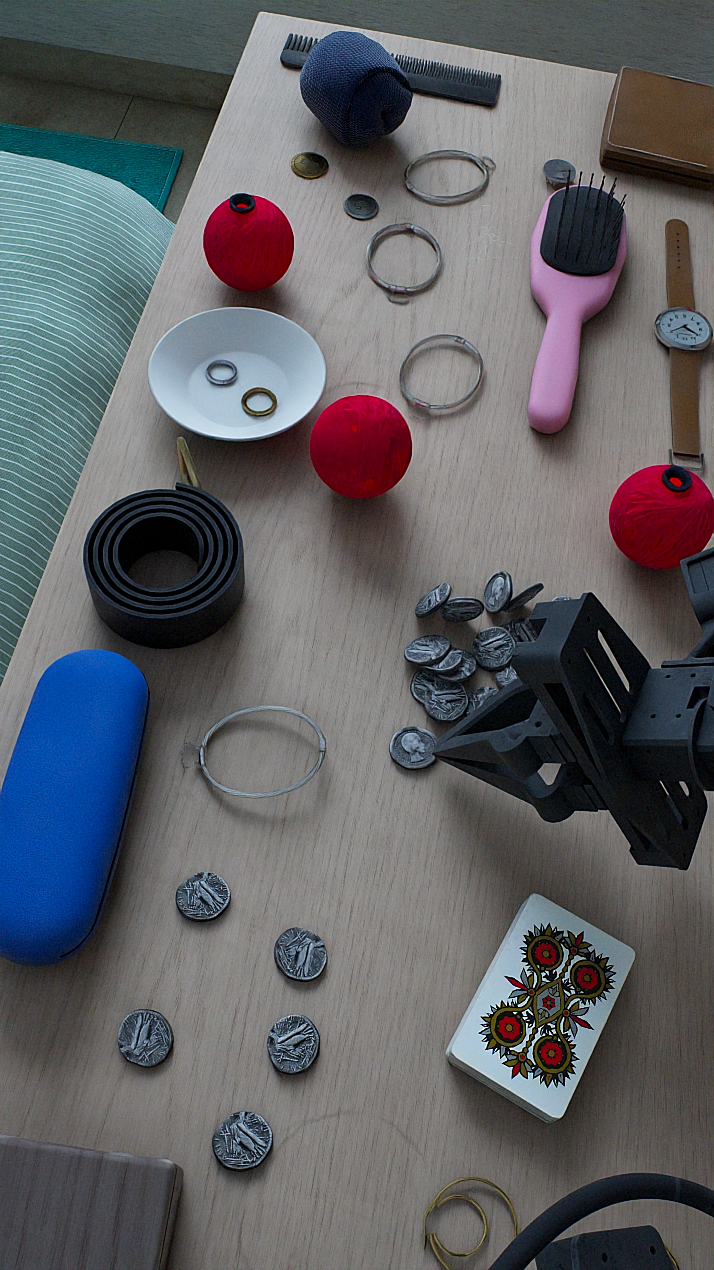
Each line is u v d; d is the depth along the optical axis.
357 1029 0.499
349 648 0.596
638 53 1.758
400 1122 0.481
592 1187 0.242
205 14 1.831
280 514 0.636
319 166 0.785
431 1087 0.489
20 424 0.882
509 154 0.810
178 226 0.747
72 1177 0.412
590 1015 0.494
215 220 0.680
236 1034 0.494
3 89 1.975
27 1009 0.493
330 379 0.689
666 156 0.795
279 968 0.508
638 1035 0.507
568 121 0.834
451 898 0.532
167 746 0.560
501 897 0.534
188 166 1.907
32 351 0.911
